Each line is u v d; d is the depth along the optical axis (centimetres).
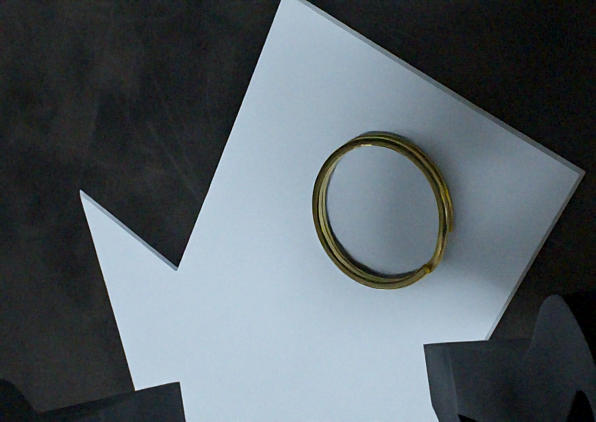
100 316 25.0
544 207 17.8
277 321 21.7
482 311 18.9
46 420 12.1
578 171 17.4
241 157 21.4
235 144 21.5
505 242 18.3
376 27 19.1
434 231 19.1
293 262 21.2
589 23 16.9
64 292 25.6
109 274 24.4
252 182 21.4
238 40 21.1
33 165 25.4
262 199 21.3
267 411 22.3
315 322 21.1
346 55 19.5
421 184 19.1
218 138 21.8
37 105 24.9
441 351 15.1
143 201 23.5
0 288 27.0
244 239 21.8
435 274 19.3
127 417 13.6
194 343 23.2
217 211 22.1
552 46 17.3
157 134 22.8
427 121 18.8
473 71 18.2
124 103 23.2
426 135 18.8
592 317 9.3
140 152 23.2
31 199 25.6
